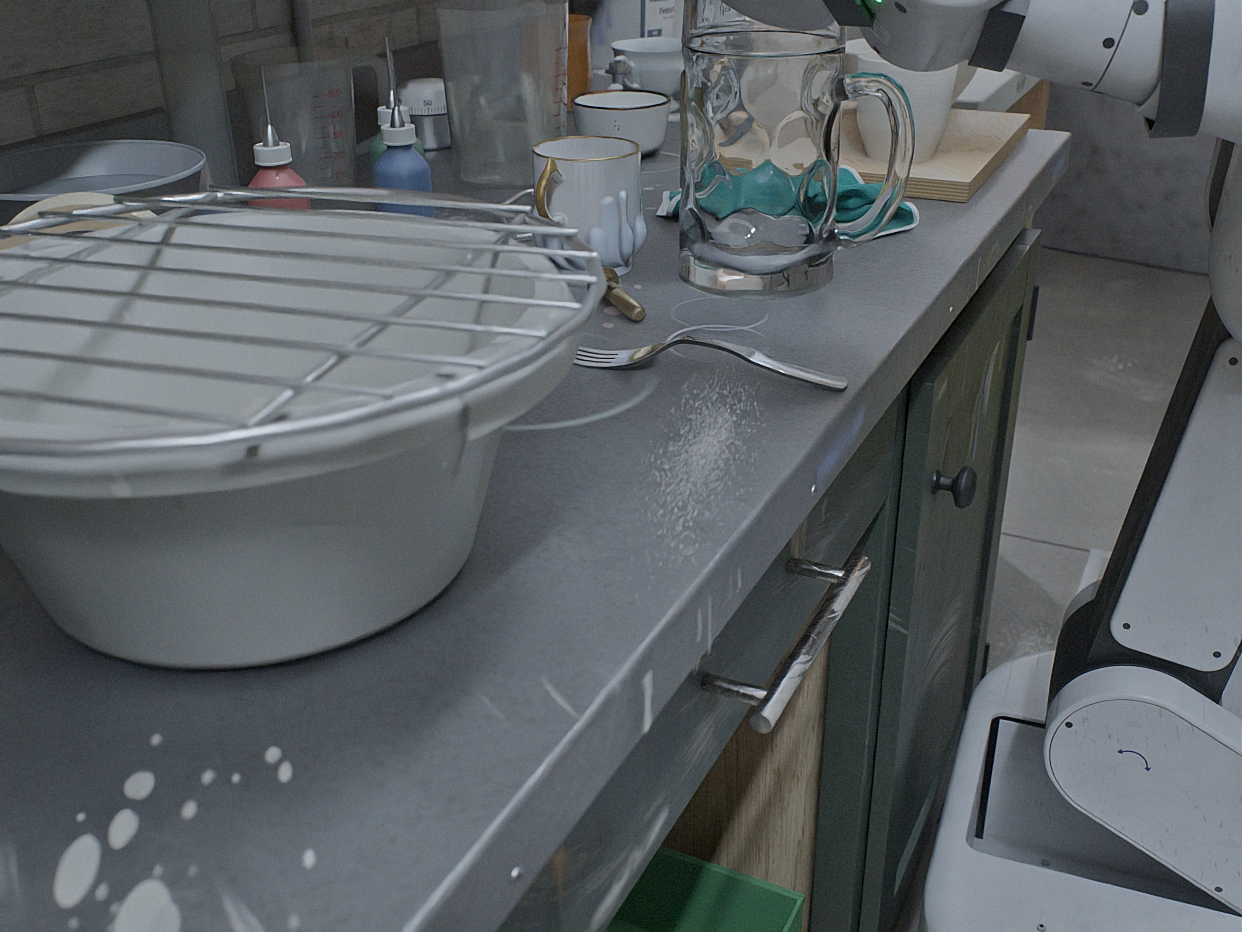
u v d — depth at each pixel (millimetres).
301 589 452
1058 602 2125
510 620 505
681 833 1262
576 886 546
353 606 471
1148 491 973
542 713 452
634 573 536
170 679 472
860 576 736
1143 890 1257
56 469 382
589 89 1421
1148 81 647
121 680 472
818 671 1108
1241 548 938
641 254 940
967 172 1079
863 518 907
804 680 1118
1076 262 3779
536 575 536
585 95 1240
